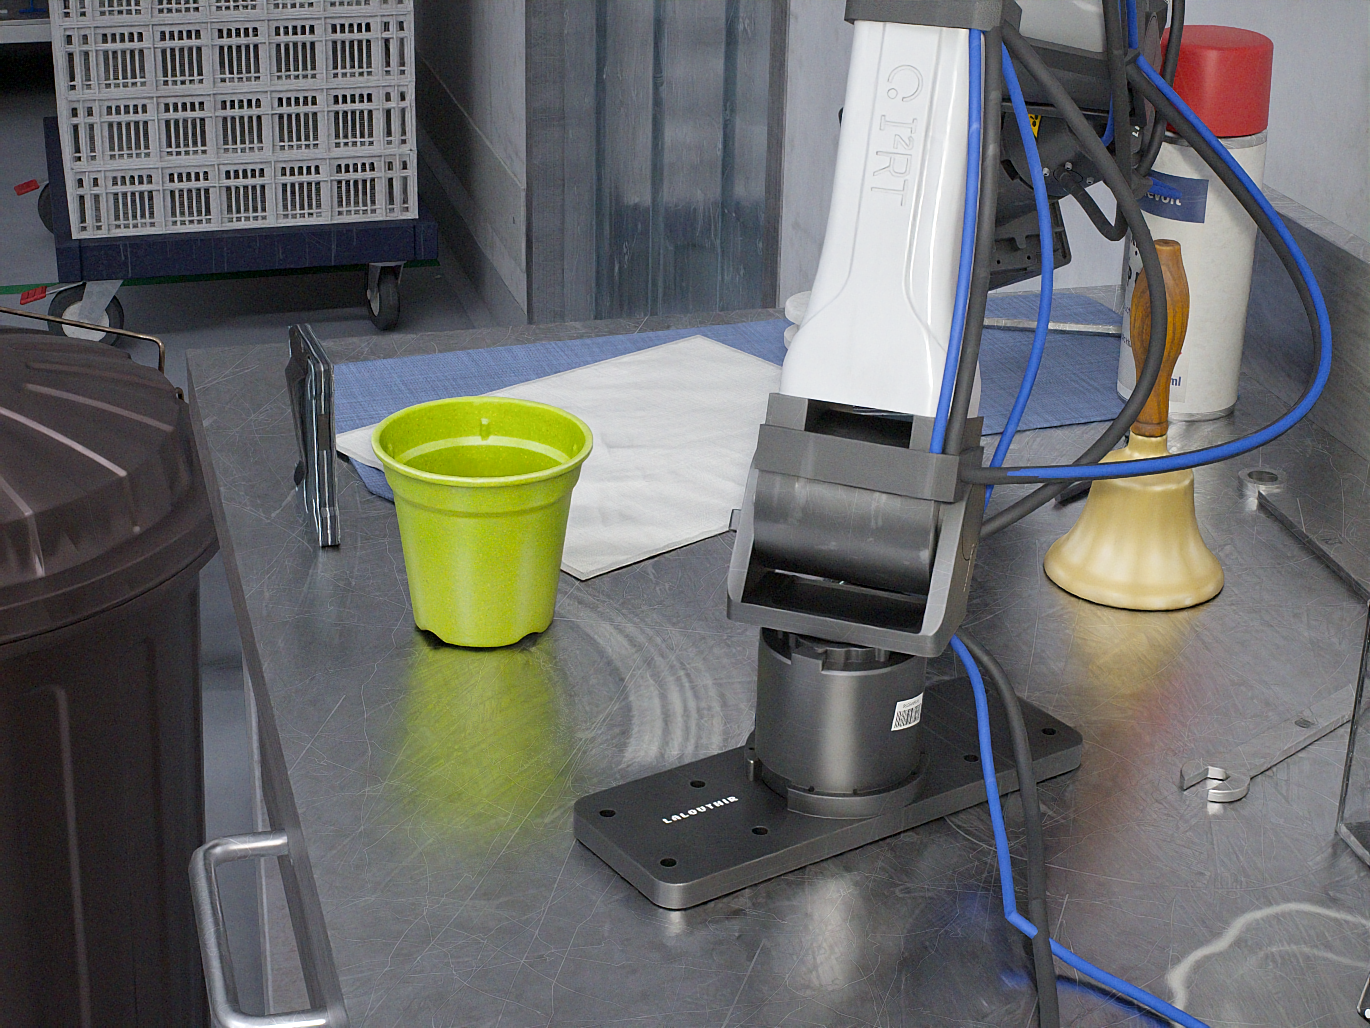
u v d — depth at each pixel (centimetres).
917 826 88.5
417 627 102.9
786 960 80.3
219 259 386.5
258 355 134.1
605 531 112.3
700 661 100.5
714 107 478.3
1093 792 91.0
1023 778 87.3
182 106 419.5
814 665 85.0
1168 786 91.5
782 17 238.7
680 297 413.8
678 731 94.8
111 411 175.5
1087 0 100.9
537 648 101.3
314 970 101.8
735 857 84.2
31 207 474.4
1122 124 95.4
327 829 87.4
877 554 84.9
